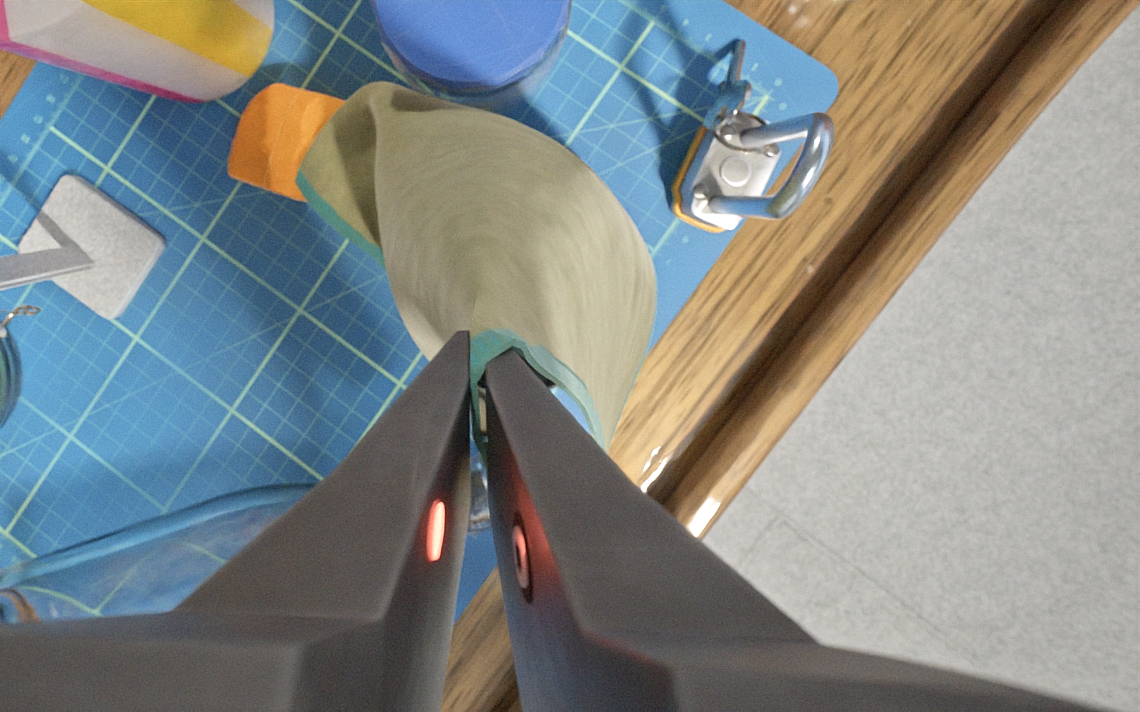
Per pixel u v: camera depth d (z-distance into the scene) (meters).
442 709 0.373
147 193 0.385
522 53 0.271
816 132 0.244
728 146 0.310
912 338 1.035
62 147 0.390
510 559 0.100
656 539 0.078
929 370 1.033
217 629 0.058
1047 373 1.016
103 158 0.388
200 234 0.382
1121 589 1.011
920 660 1.038
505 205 0.176
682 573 0.074
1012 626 1.025
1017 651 1.025
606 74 0.358
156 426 0.386
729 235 0.352
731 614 0.069
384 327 0.371
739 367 0.355
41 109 0.392
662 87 0.355
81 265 0.369
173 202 0.384
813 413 1.050
